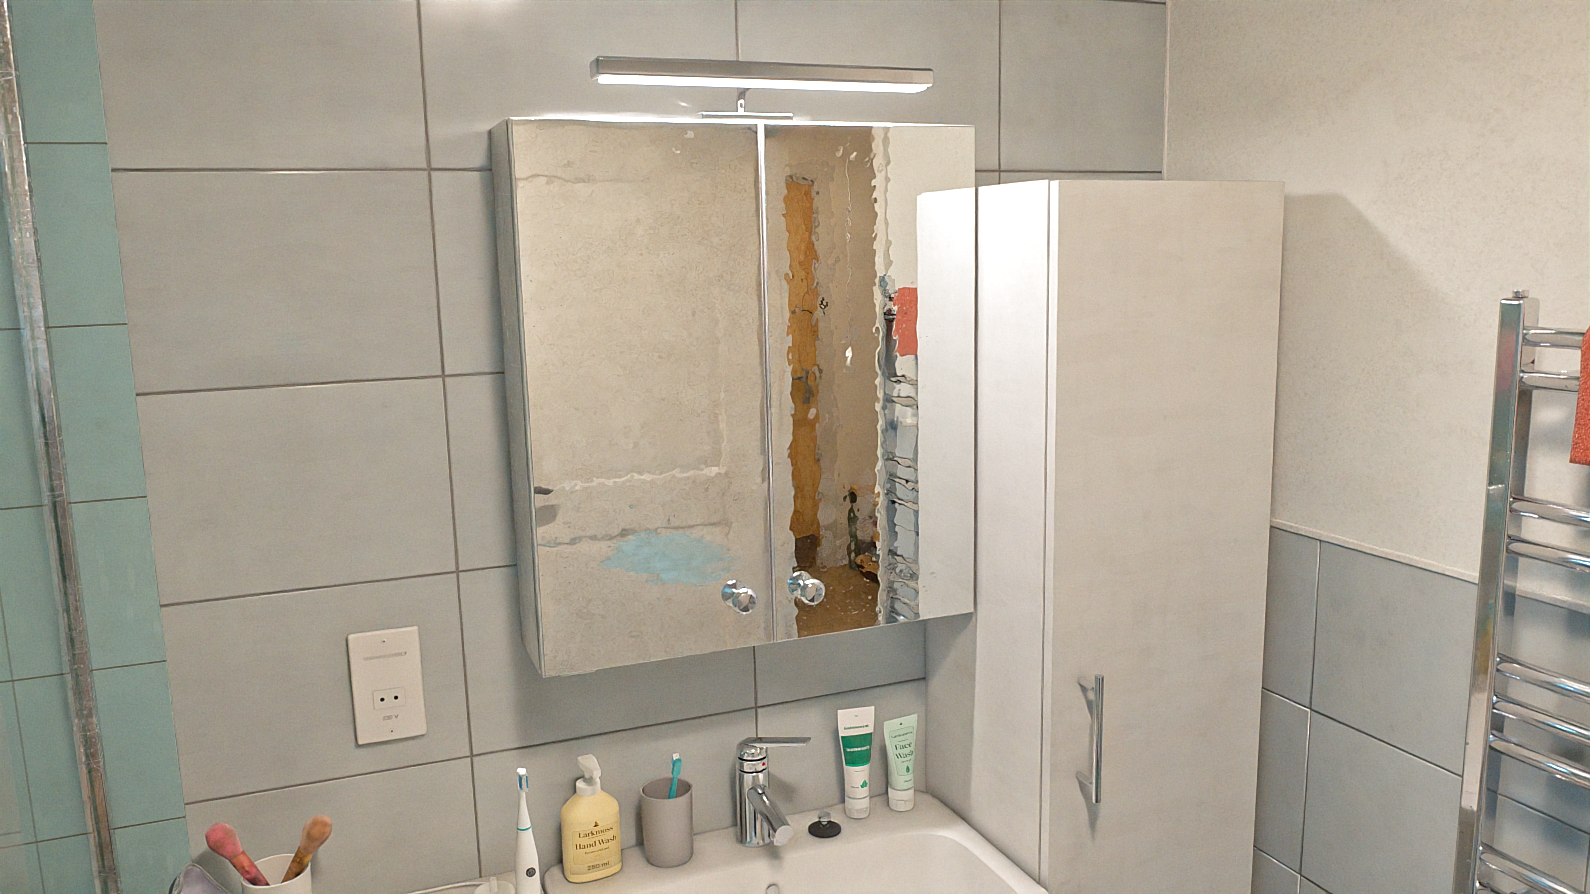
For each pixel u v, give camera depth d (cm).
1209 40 172.3
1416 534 146.3
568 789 162.0
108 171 130.1
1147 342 146.7
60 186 128.6
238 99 134.6
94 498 134.3
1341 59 150.7
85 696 134.8
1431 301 141.5
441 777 155.1
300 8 135.6
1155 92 181.1
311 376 141.9
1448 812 145.0
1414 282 143.5
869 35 162.3
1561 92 124.4
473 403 149.6
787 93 159.1
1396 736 151.5
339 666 148.1
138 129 131.3
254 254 137.6
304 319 140.7
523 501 144.2
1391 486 149.2
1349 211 151.6
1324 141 154.4
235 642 143.1
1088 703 151.6
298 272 139.7
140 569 137.2
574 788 162.3
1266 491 157.6
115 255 131.5
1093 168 178.9
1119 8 176.5
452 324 147.2
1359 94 148.6
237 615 142.7
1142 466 149.2
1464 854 133.0
